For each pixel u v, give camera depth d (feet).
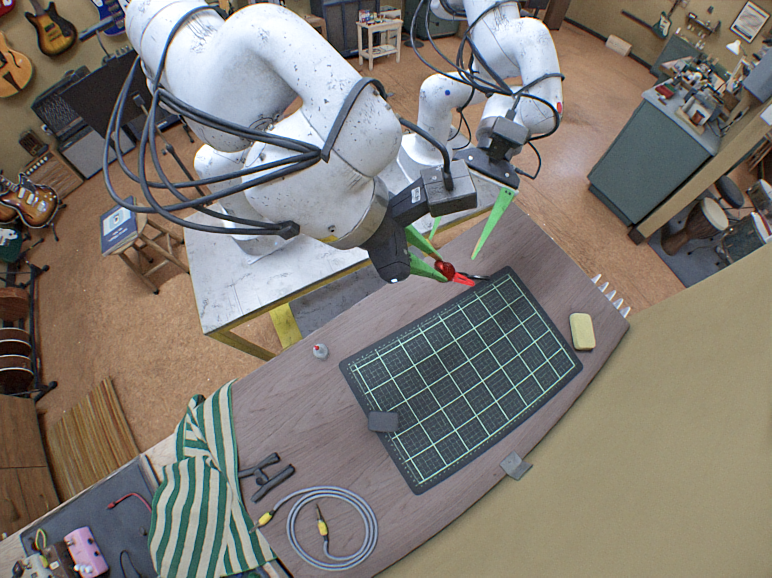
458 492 1.443
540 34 0.919
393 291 2.012
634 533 0.538
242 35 0.456
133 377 3.967
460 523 1.320
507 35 0.979
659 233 5.797
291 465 1.484
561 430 1.525
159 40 0.476
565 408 1.665
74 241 5.180
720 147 3.246
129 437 3.421
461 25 9.727
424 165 2.221
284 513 1.347
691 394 0.830
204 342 4.362
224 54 0.474
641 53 11.708
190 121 0.573
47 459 2.899
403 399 1.687
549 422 1.627
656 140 4.144
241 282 1.976
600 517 0.707
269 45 0.465
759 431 0.424
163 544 1.125
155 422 3.682
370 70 8.341
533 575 0.661
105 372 3.934
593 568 0.529
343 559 1.222
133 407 3.737
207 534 1.281
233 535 1.326
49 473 2.579
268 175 0.531
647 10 9.681
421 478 1.475
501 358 1.812
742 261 1.078
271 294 1.945
